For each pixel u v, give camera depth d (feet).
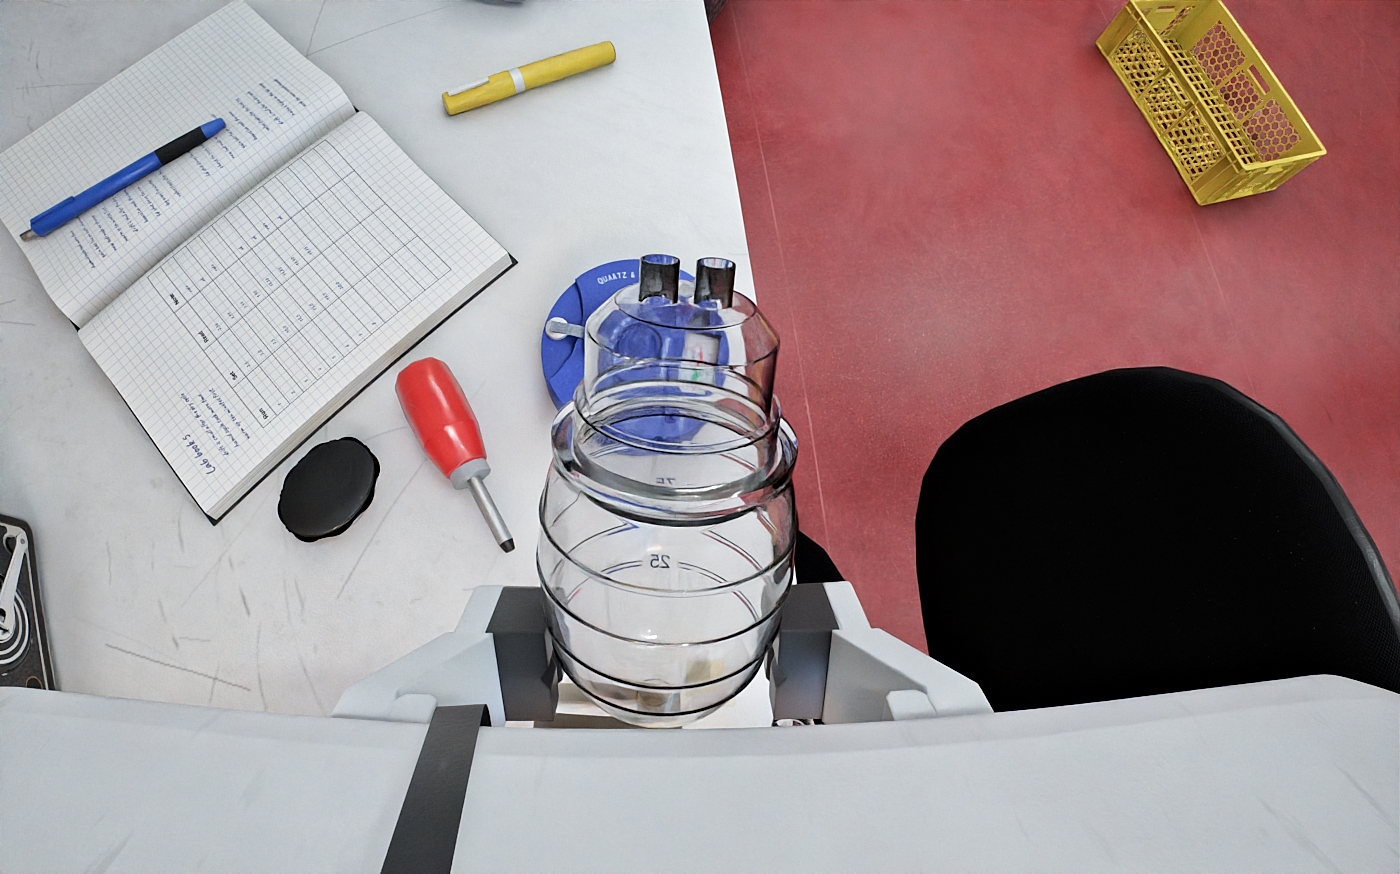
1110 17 6.121
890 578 4.269
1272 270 5.458
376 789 0.216
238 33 1.332
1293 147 5.473
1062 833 0.190
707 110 1.446
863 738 0.239
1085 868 0.177
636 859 0.193
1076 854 0.182
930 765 0.223
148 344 1.132
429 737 0.235
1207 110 5.134
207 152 1.226
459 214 1.274
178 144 1.201
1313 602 0.884
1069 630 1.360
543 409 1.229
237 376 1.146
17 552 0.970
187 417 1.116
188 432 1.110
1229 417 1.037
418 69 1.401
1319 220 5.753
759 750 0.235
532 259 1.304
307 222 1.230
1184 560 1.093
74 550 1.064
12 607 0.924
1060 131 5.510
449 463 1.103
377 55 1.402
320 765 0.224
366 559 1.127
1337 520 0.901
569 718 0.403
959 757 0.225
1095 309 5.021
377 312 1.205
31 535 1.039
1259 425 1.005
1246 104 5.752
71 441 1.112
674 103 1.441
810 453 4.426
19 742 0.221
